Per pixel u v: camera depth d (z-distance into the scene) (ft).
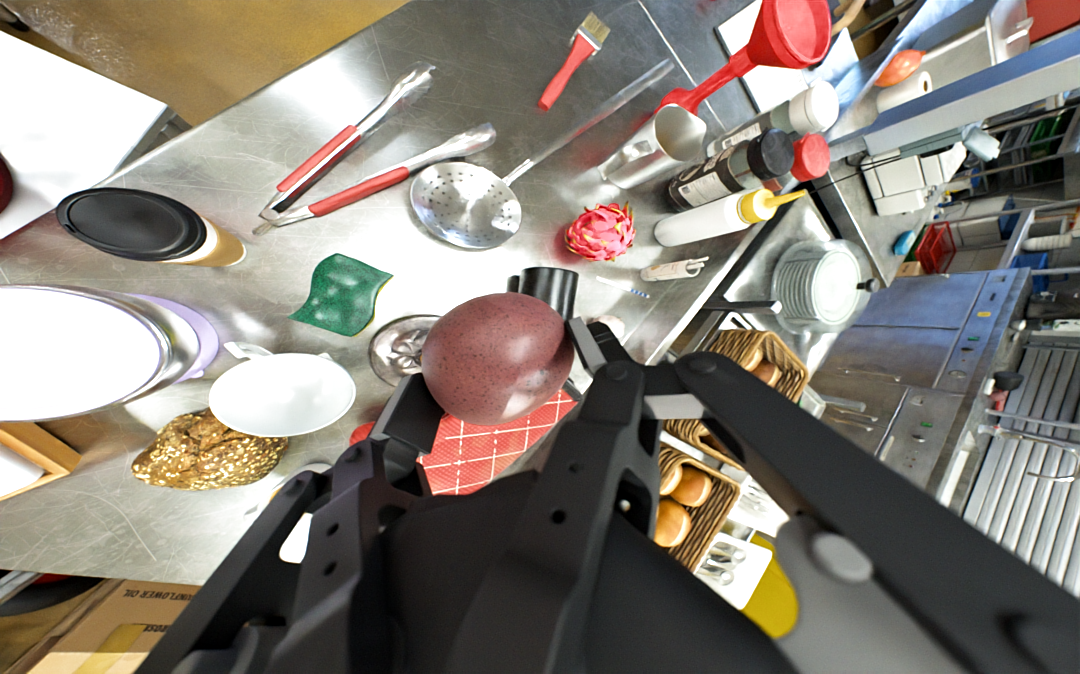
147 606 2.254
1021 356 6.755
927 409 5.641
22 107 1.064
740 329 1.826
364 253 1.137
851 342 7.489
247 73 2.970
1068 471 5.364
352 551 0.171
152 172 0.885
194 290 0.948
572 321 0.346
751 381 0.183
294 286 1.056
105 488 0.910
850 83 2.306
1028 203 9.083
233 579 0.205
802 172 1.453
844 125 2.423
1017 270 6.286
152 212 0.665
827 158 1.490
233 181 0.961
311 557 0.178
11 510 0.836
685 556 1.694
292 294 1.056
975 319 6.150
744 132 1.643
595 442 0.172
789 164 1.356
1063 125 8.765
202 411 0.966
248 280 1.002
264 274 1.018
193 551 1.013
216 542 1.036
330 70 1.037
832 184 2.470
